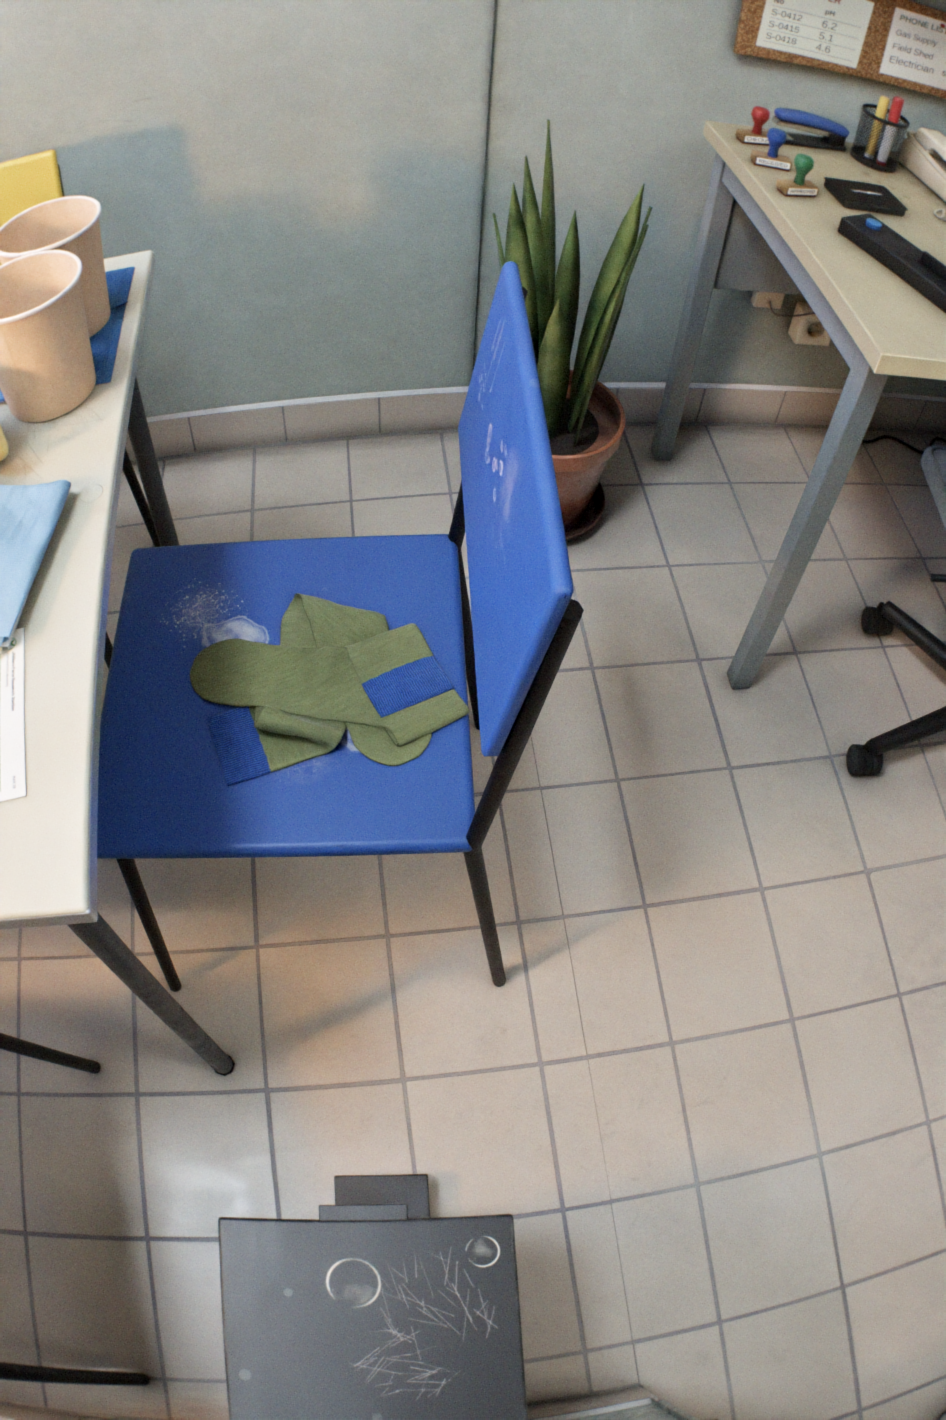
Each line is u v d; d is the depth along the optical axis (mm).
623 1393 979
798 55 1166
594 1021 1284
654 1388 1011
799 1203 1149
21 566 693
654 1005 1299
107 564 724
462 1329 714
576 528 1738
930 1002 1304
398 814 935
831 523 1799
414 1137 1190
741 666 1522
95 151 1203
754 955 1341
